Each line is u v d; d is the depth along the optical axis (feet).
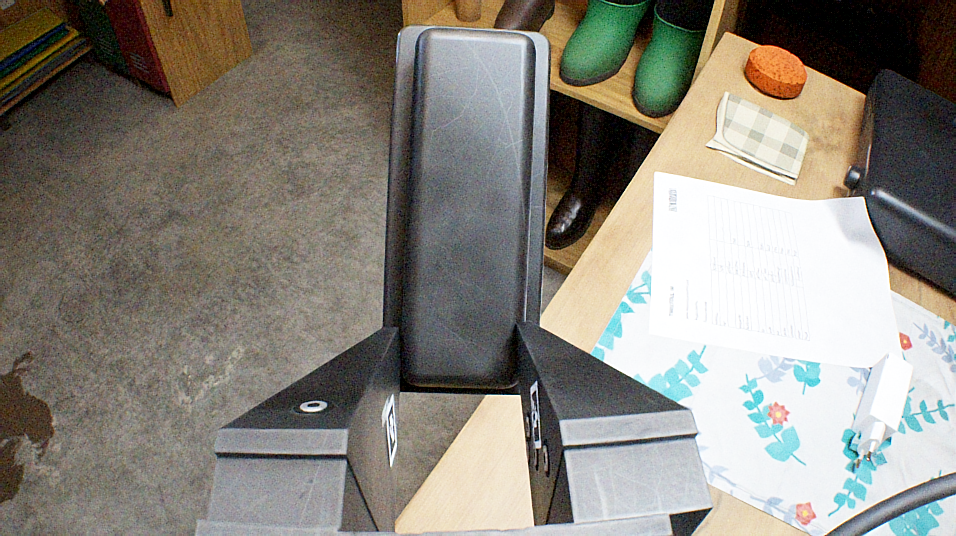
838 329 1.750
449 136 0.614
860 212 1.860
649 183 2.134
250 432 0.339
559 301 1.818
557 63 4.150
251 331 5.105
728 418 1.575
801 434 1.537
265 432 0.339
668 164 2.200
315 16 8.357
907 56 5.670
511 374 0.631
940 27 5.276
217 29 7.001
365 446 0.394
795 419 1.566
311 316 5.217
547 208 5.730
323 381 0.439
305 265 5.557
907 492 0.314
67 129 6.880
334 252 5.656
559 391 0.399
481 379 0.629
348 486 0.334
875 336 1.732
